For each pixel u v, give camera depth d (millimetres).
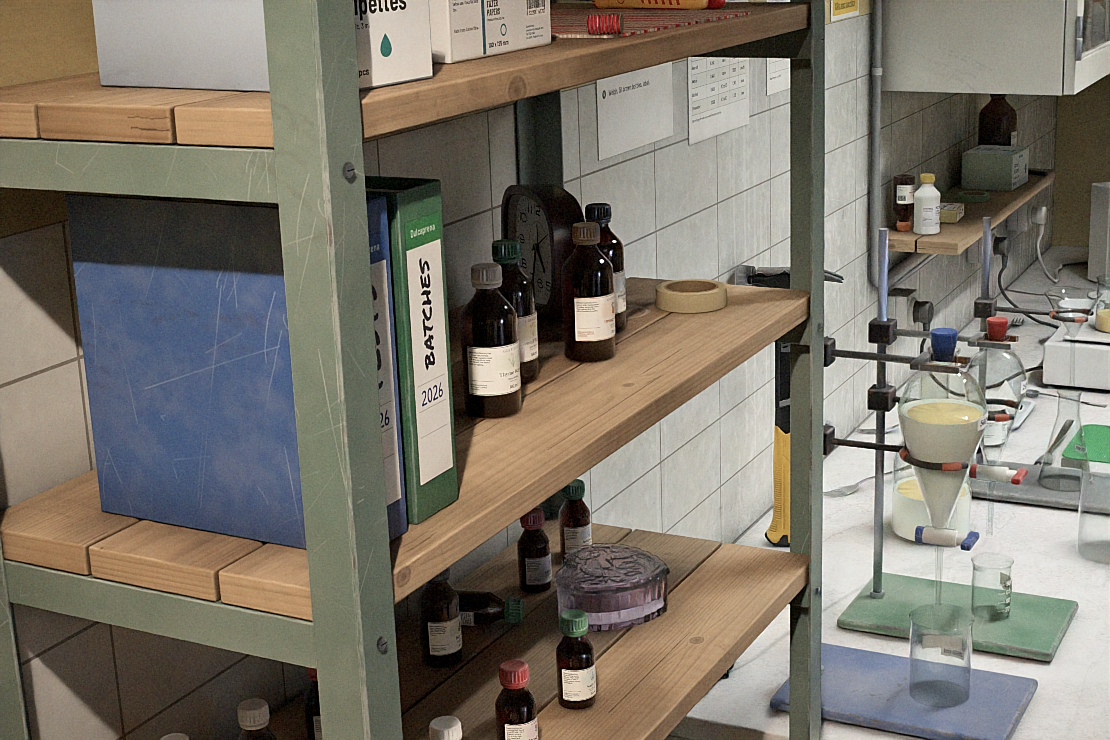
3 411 1141
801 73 1616
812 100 1584
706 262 2234
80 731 1238
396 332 1050
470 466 1190
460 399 1349
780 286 2294
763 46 1605
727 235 2292
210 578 1023
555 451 1215
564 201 1548
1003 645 2025
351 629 975
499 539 1792
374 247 1006
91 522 1107
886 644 2077
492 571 1729
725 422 2351
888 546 2384
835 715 1879
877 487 2133
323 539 968
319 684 998
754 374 2436
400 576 1015
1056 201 4266
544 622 1602
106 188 980
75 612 1085
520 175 1750
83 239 1070
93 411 1104
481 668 1512
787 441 2351
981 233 2960
